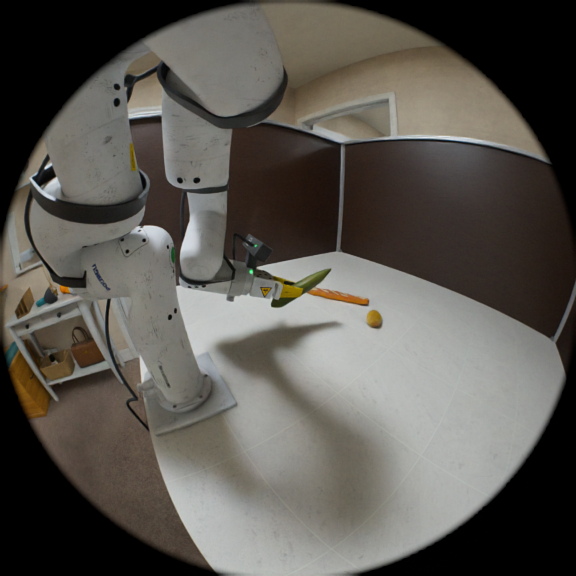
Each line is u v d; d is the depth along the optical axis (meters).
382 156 0.917
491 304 0.642
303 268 1.048
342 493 0.182
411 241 0.954
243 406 0.334
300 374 0.415
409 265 1.001
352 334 0.543
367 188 1.075
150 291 0.214
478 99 0.378
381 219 1.069
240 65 0.072
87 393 0.933
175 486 0.170
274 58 0.081
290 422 0.307
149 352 0.243
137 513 0.346
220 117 0.110
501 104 0.277
